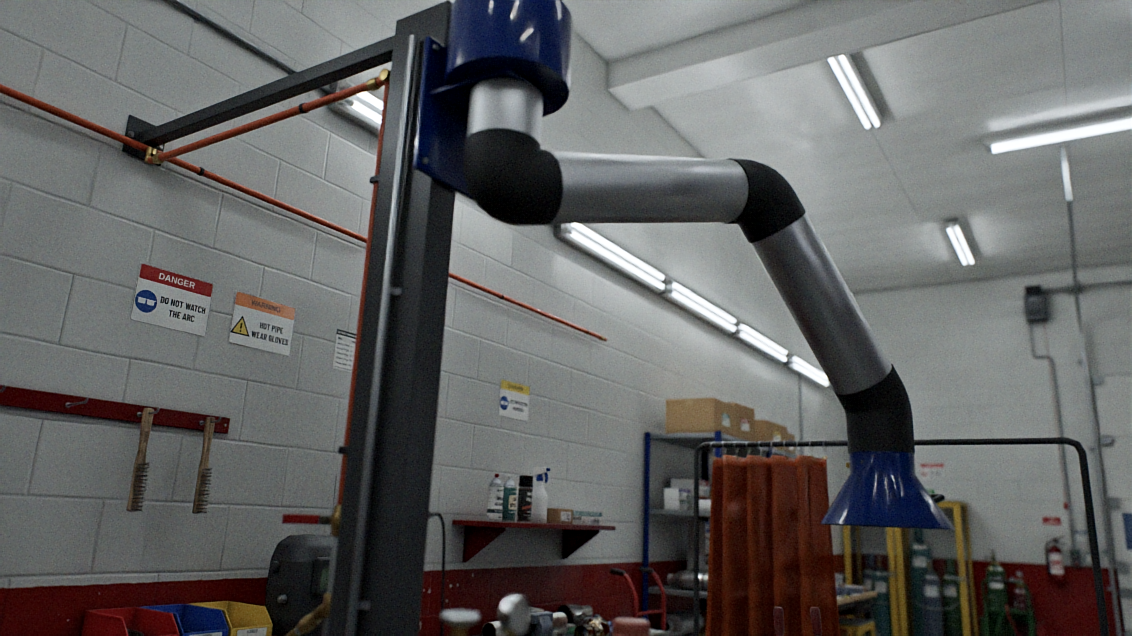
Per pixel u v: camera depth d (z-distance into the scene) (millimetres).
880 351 1957
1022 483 8418
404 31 1827
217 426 2542
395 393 1566
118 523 2264
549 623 2955
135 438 2330
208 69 2664
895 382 1952
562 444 4234
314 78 2011
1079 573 7973
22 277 2122
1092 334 8405
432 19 1784
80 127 2290
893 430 1925
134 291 2373
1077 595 7939
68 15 2295
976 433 8762
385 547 1484
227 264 2647
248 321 2690
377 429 1569
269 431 2716
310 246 2949
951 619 8231
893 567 8322
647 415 5101
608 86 5106
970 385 8909
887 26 4340
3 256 2089
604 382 4680
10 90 2098
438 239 1657
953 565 8391
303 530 2791
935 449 8942
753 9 4554
